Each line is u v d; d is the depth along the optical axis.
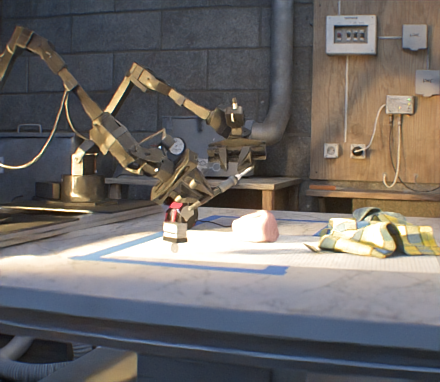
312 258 1.282
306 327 0.845
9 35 3.518
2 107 3.554
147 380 1.321
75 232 1.582
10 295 0.967
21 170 2.915
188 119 2.829
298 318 0.847
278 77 2.999
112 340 0.934
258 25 3.150
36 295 0.954
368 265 1.213
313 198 3.132
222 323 0.876
